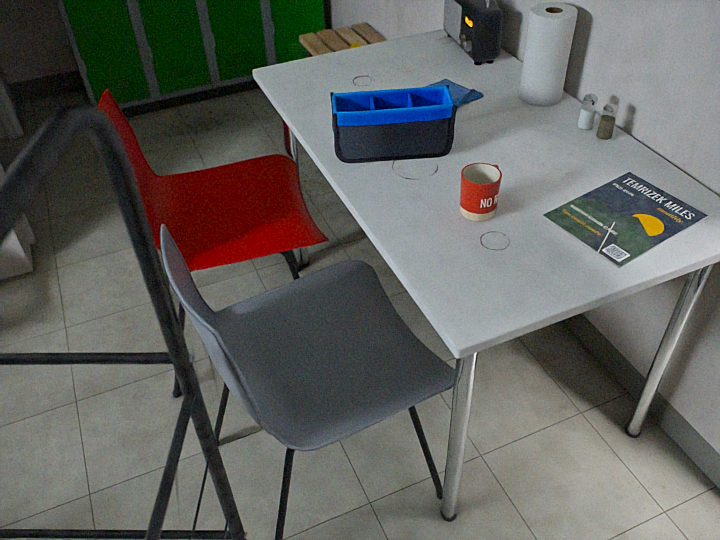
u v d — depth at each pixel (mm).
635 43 1524
